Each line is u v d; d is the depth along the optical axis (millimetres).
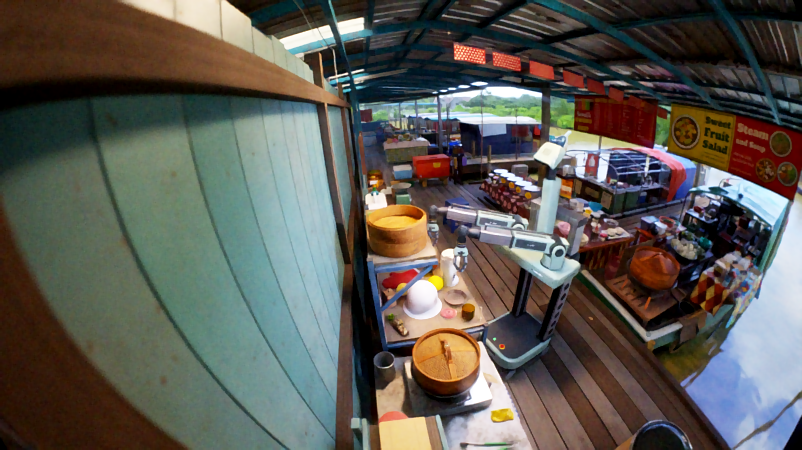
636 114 2934
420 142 9137
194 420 172
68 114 87
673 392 1099
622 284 2177
